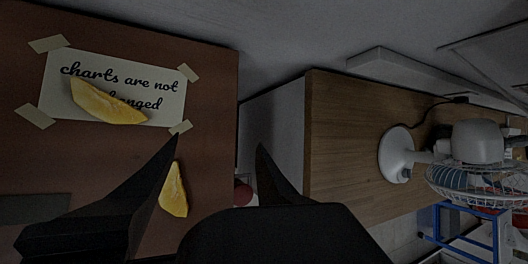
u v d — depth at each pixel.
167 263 0.097
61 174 0.278
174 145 0.135
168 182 0.331
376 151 0.646
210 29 0.357
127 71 0.318
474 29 0.341
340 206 0.059
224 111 0.396
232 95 0.406
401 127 0.702
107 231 0.076
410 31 0.352
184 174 0.357
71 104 0.284
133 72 0.322
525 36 0.362
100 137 0.300
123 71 0.315
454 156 0.516
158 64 0.341
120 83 0.313
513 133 1.378
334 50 0.438
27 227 0.069
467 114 1.060
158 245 0.334
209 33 0.371
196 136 0.369
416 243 2.345
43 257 0.075
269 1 0.277
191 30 0.361
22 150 0.260
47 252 0.075
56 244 0.073
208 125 0.380
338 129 0.560
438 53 0.445
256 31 0.361
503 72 0.570
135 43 0.325
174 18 0.324
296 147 0.573
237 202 0.684
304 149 0.535
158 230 0.335
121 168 0.311
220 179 0.389
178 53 0.357
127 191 0.100
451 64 0.512
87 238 0.076
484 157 0.460
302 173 0.539
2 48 0.253
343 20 0.321
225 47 0.432
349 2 0.277
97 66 0.300
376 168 0.644
